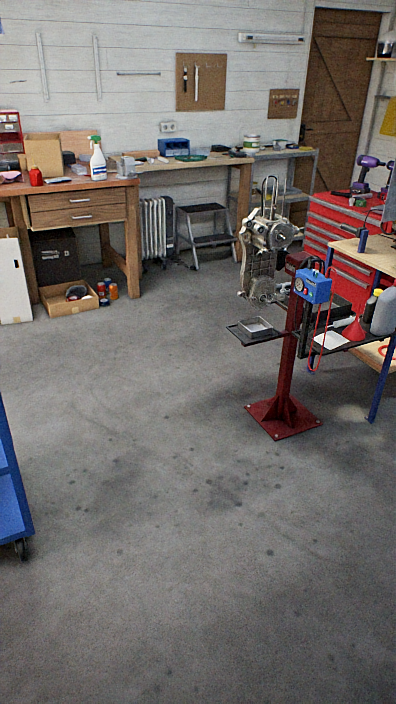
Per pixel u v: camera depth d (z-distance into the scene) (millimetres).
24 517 1648
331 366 2917
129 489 2062
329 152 4930
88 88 3563
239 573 1736
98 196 3137
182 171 4212
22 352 2987
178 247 4491
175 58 3728
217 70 3897
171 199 3922
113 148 3854
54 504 1986
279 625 1580
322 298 1748
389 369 2347
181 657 1490
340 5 4107
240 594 1668
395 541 1864
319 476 2147
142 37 3557
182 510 1972
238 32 3846
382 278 2770
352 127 4882
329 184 5108
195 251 4195
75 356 2959
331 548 1832
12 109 3412
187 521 1926
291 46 4098
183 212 4194
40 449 2260
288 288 2478
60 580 1700
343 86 4604
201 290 3829
